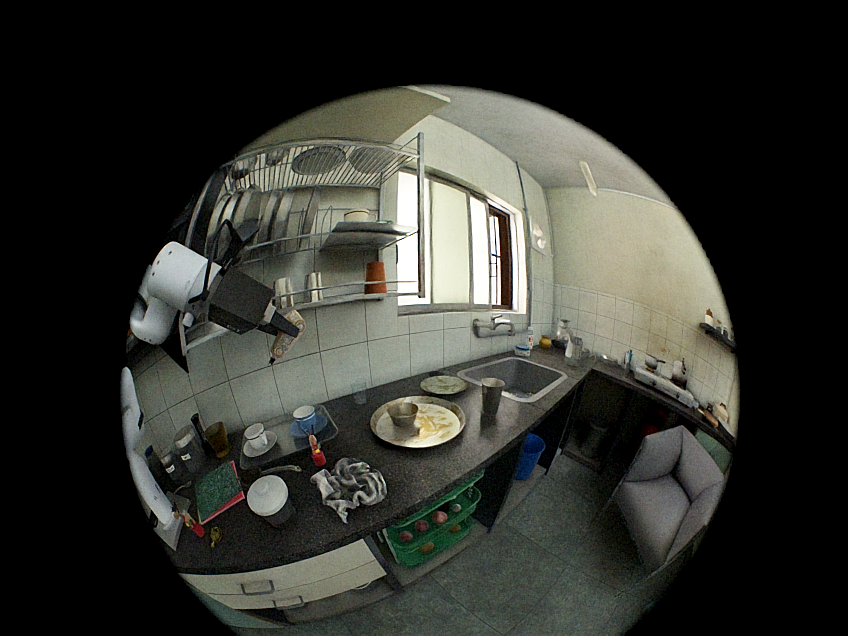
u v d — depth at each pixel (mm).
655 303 832
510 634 390
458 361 1185
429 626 501
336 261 621
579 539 824
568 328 1565
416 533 771
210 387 446
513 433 592
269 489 276
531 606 523
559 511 1073
